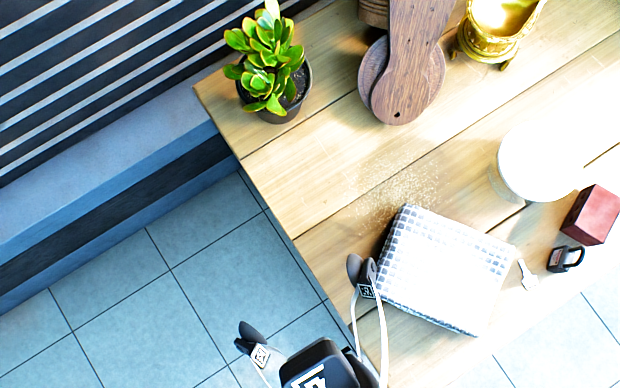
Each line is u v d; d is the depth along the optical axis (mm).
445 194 857
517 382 1433
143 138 1112
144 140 1111
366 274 588
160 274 1483
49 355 1440
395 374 803
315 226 847
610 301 1475
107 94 1036
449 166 866
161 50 1010
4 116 913
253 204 1523
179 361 1439
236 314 1463
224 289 1476
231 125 878
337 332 1455
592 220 798
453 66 900
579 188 860
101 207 1199
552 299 826
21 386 1424
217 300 1470
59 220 1128
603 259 838
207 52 1093
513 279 831
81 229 1244
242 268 1488
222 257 1493
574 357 1446
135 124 1118
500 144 790
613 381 1434
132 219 1389
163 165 1195
